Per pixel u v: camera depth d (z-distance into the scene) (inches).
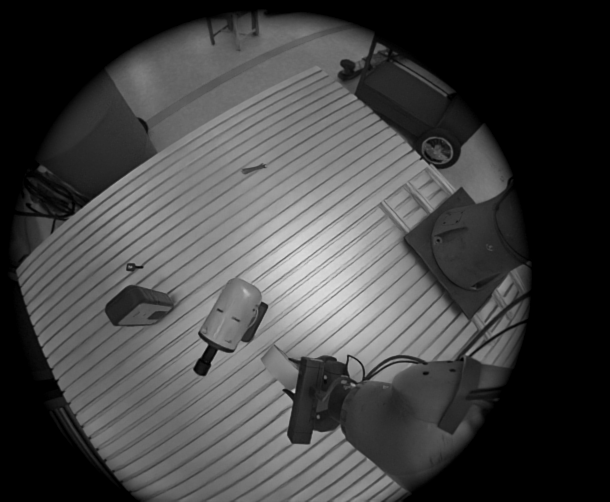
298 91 29.27
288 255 24.39
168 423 20.97
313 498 19.34
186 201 25.65
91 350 22.46
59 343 22.58
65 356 22.47
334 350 22.65
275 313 23.00
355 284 23.47
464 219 19.80
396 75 56.18
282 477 19.82
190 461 20.21
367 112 27.99
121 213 25.97
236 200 26.08
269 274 23.81
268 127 27.82
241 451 20.40
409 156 26.55
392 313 22.81
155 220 25.25
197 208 25.45
